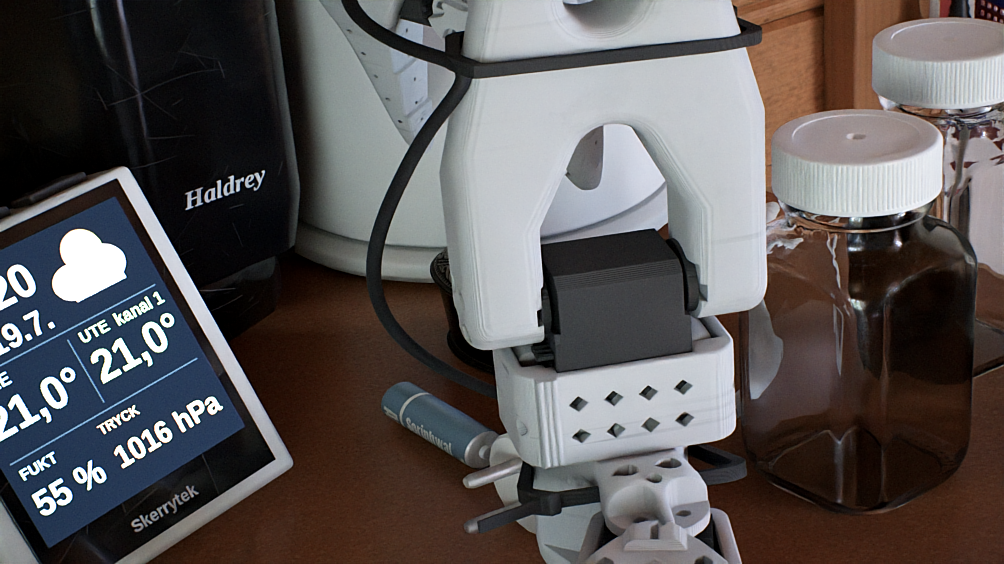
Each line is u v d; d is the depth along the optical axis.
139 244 0.601
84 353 0.580
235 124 0.678
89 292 0.585
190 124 0.666
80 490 0.571
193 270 0.690
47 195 0.590
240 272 0.713
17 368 0.564
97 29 0.633
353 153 0.745
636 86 0.435
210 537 0.612
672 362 0.470
